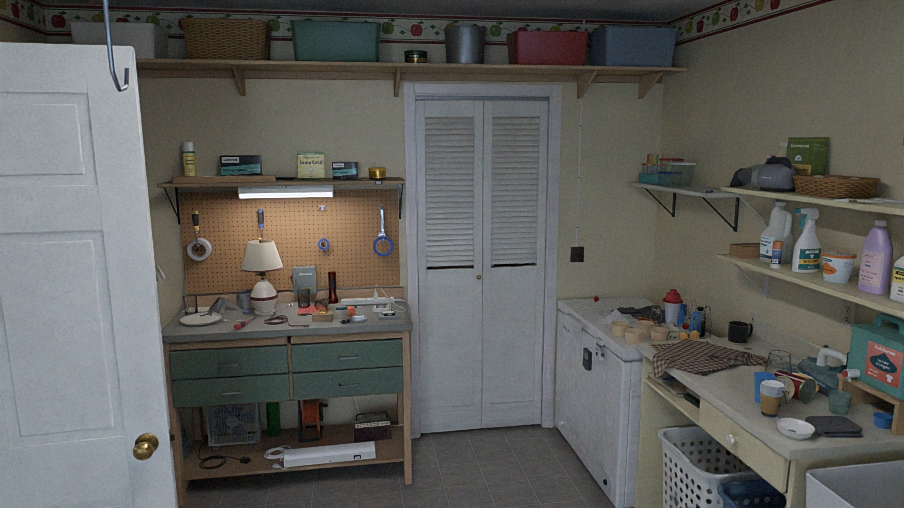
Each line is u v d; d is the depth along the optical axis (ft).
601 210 12.364
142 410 5.870
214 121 10.881
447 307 12.292
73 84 5.251
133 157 5.464
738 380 7.771
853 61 7.552
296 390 10.162
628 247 12.605
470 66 10.467
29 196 5.319
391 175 11.557
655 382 9.083
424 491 10.657
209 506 10.244
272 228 11.298
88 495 5.887
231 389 9.982
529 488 10.737
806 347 8.406
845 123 7.706
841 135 7.775
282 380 10.093
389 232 11.664
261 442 11.448
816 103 8.172
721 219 10.361
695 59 10.968
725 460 9.776
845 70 7.678
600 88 11.907
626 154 12.236
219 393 9.962
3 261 5.364
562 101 11.832
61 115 5.276
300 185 10.363
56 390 5.657
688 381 7.825
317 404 11.421
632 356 9.454
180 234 11.133
